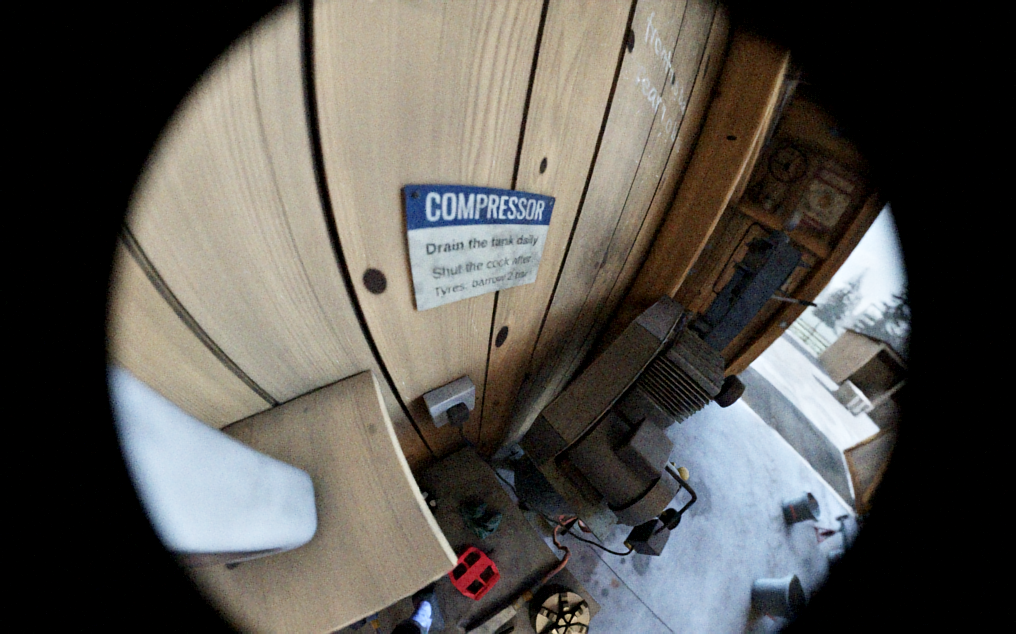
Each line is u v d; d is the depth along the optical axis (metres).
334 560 0.073
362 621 0.149
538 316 0.367
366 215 0.115
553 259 0.286
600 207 0.266
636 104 0.159
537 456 0.389
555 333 0.462
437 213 0.144
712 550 0.728
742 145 0.221
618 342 0.342
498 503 0.423
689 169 0.348
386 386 0.238
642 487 0.256
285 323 0.116
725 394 0.305
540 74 0.101
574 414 0.302
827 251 0.721
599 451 0.310
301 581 0.054
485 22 0.057
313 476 0.109
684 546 0.795
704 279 2.045
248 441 0.104
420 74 0.069
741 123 0.196
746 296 0.508
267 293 0.095
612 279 0.487
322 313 0.135
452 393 0.304
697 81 0.163
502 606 0.240
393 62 0.057
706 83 0.174
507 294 0.275
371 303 0.160
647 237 0.467
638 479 0.265
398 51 0.053
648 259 0.551
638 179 0.276
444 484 0.437
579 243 0.295
